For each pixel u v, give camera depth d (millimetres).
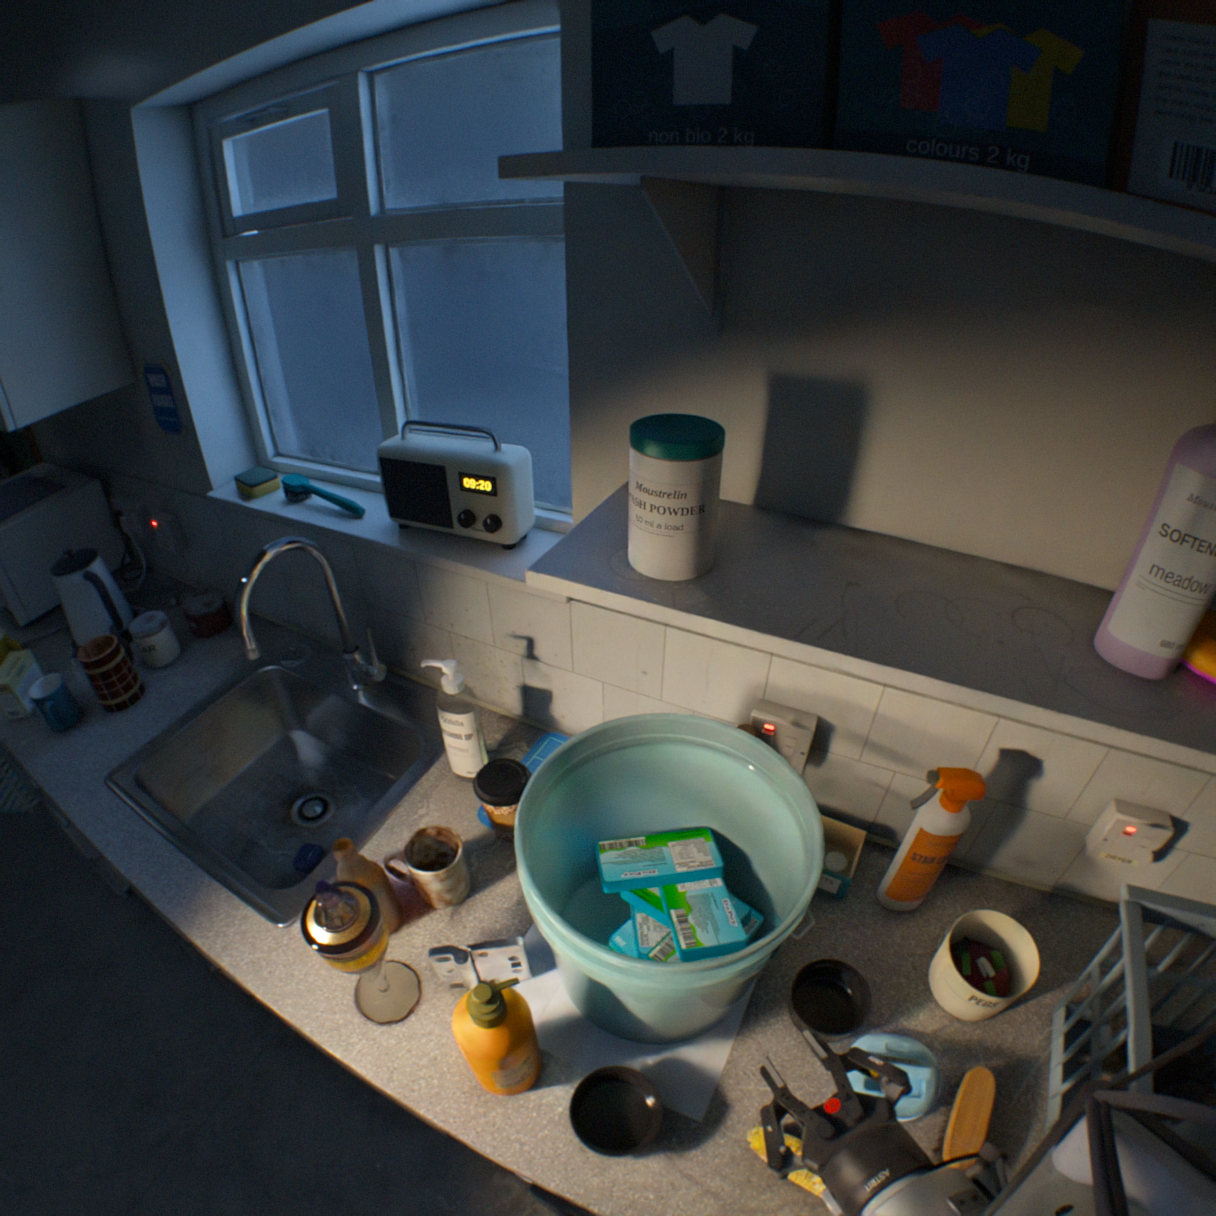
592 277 674
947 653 503
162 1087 1219
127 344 1146
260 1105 1229
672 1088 625
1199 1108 142
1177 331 438
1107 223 287
